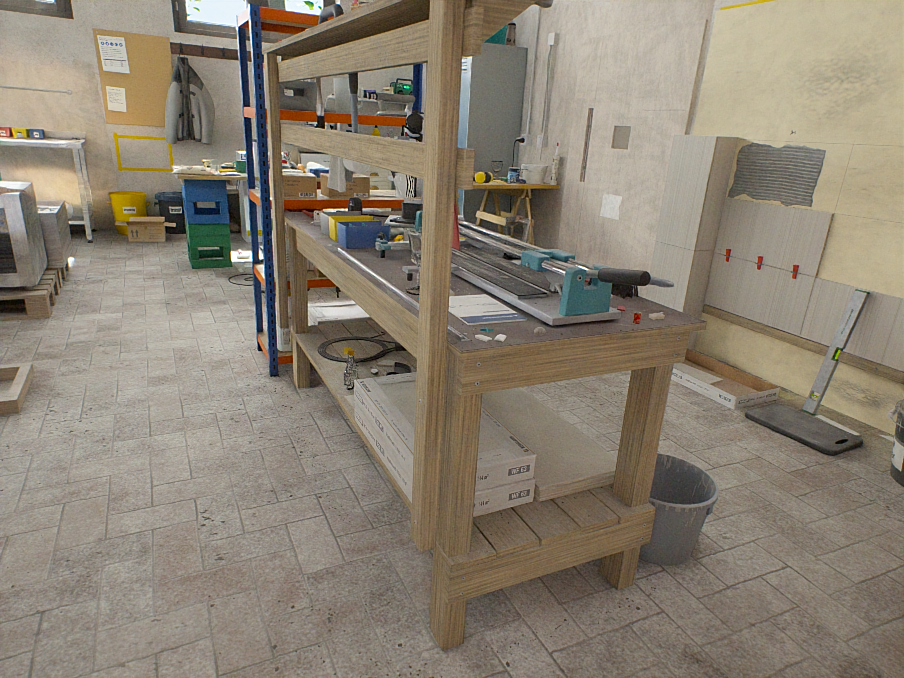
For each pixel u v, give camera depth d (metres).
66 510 1.938
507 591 1.692
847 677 1.501
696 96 3.536
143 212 6.017
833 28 2.809
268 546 1.816
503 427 1.707
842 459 2.506
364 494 2.087
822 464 2.458
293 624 1.548
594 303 1.360
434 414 1.267
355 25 1.511
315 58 1.896
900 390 2.697
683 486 1.961
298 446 2.365
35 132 5.582
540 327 1.289
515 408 2.066
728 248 3.386
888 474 2.416
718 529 2.013
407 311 1.410
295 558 1.773
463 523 1.388
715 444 2.562
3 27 5.379
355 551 1.813
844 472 2.409
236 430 2.460
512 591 1.693
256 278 3.186
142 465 2.192
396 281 1.654
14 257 3.475
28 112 5.624
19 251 3.472
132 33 5.744
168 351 3.216
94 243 5.546
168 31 5.869
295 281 2.691
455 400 1.278
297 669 1.427
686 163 3.402
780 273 3.125
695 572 1.811
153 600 1.604
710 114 3.427
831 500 2.217
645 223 3.960
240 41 2.817
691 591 1.736
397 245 1.925
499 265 1.744
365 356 2.553
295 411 2.641
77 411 2.550
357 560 1.777
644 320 1.429
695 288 3.513
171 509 1.962
